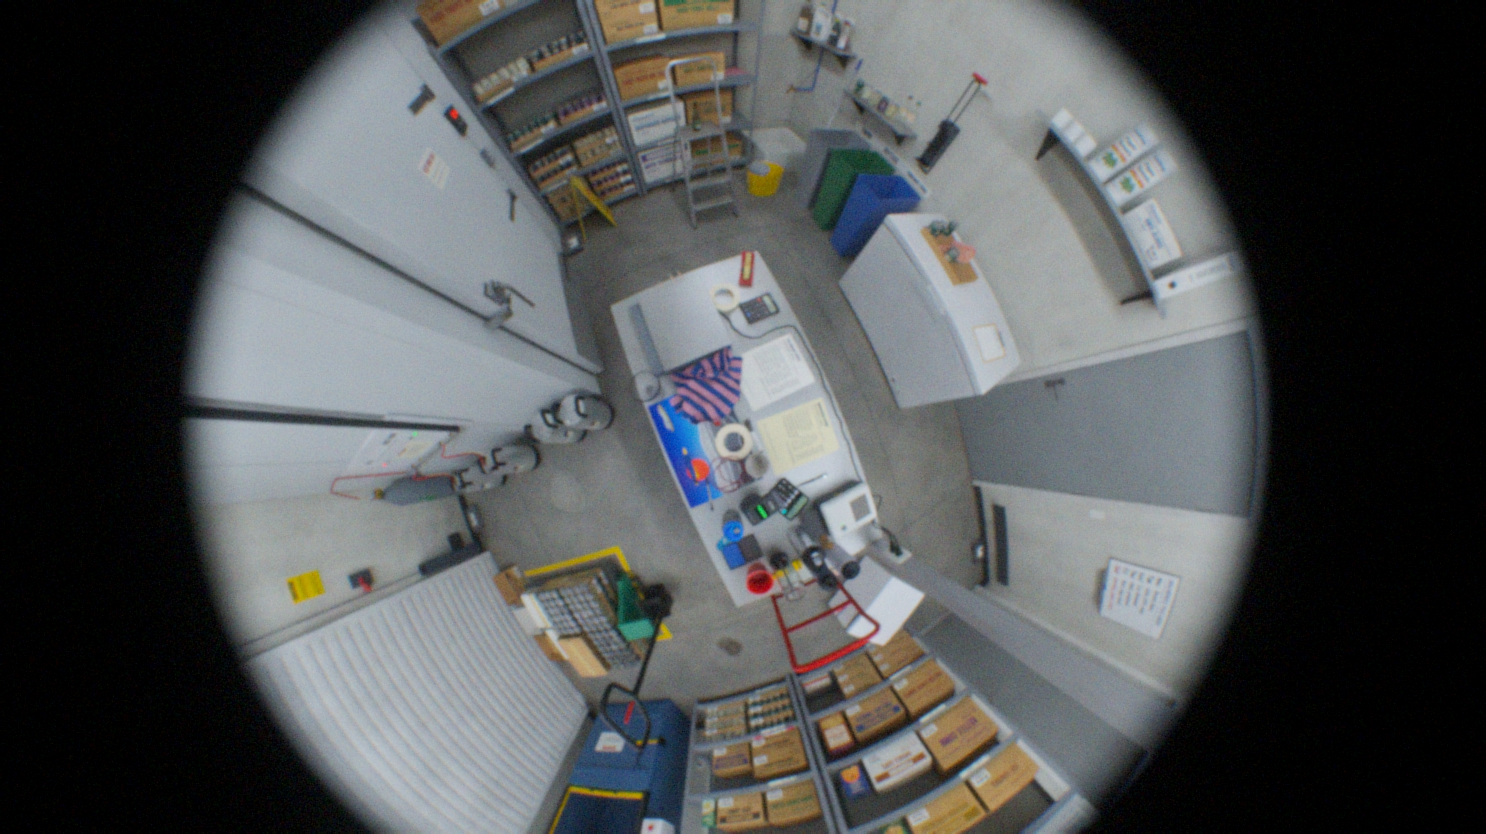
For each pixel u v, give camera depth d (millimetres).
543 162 1135
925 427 1816
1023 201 563
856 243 1696
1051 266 605
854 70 754
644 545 1733
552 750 873
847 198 1481
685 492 918
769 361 953
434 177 332
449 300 529
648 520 1747
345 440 418
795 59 958
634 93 915
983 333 993
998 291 1017
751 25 539
